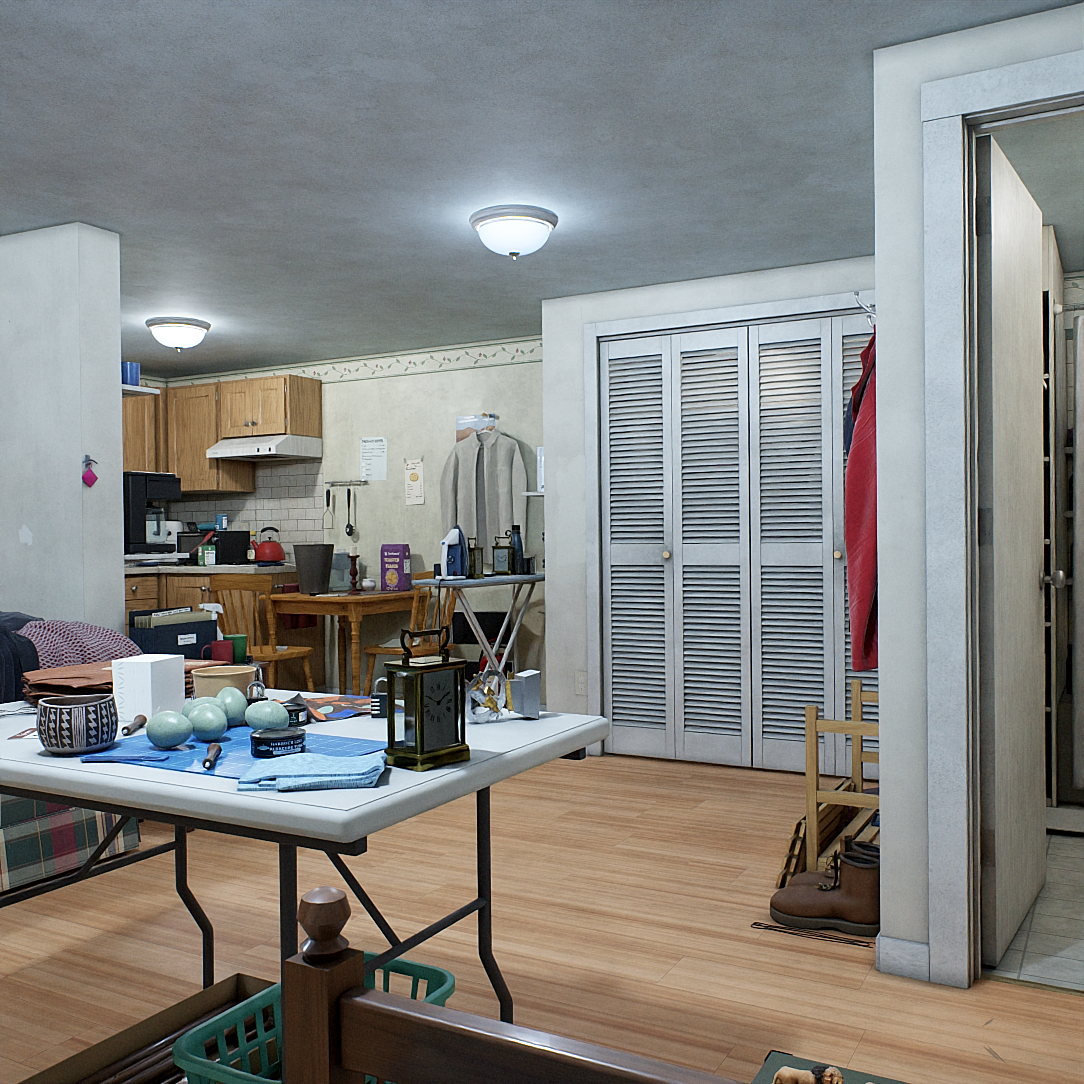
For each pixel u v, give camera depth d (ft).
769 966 8.518
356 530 22.260
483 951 6.351
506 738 5.715
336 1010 3.665
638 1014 7.694
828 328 14.922
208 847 11.977
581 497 16.788
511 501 20.167
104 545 12.907
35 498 12.973
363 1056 3.604
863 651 8.903
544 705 20.068
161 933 9.379
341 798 4.443
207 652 13.595
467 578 16.356
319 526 22.742
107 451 12.952
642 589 16.386
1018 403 9.273
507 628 19.973
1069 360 15.654
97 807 5.184
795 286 15.069
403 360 21.598
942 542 8.093
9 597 13.191
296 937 4.877
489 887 6.363
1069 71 7.618
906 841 8.307
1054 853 11.404
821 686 15.058
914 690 8.261
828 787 14.461
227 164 10.725
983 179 8.348
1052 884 10.409
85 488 12.674
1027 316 9.673
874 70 8.342
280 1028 6.531
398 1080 3.533
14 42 8.049
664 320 16.000
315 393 22.484
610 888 10.437
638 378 16.382
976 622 8.189
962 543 8.023
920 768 8.247
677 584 16.091
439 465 21.203
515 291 16.452
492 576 17.005
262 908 9.984
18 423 13.080
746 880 10.632
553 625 17.069
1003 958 8.625
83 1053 6.671
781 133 10.059
